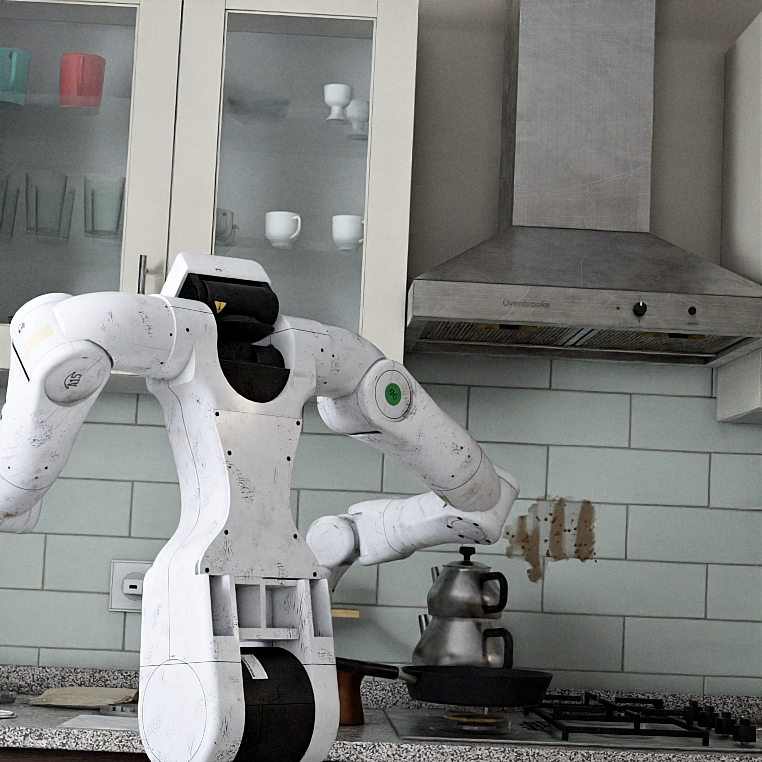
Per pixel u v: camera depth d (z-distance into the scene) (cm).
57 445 211.7
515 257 293.2
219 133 297.9
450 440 239.6
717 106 336.3
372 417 233.2
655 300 282.9
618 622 325.8
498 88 334.6
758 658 326.3
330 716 215.2
